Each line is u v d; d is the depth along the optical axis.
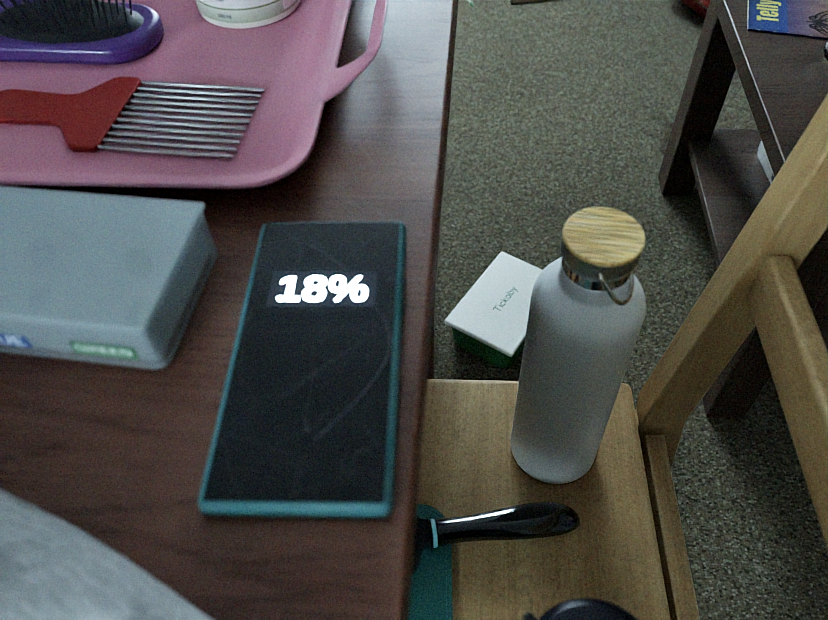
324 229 0.356
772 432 1.115
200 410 0.304
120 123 0.427
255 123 0.422
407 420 0.297
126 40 0.460
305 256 0.345
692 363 0.561
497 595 0.541
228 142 0.408
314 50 0.467
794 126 0.880
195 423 0.300
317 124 0.394
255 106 0.433
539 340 0.467
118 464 0.289
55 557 0.250
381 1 0.450
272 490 0.269
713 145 1.339
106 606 0.235
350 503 0.265
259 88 0.440
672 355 0.582
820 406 0.393
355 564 0.260
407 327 0.328
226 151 0.407
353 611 0.250
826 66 0.956
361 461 0.275
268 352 0.310
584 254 0.407
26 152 0.413
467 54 1.812
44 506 0.279
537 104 1.670
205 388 0.311
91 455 0.292
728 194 1.254
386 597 0.253
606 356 0.451
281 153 0.404
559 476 0.582
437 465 0.610
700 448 1.102
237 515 0.272
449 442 0.624
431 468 0.609
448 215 1.446
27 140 0.420
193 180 0.368
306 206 0.381
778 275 0.451
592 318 0.435
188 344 0.326
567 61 1.777
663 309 1.276
